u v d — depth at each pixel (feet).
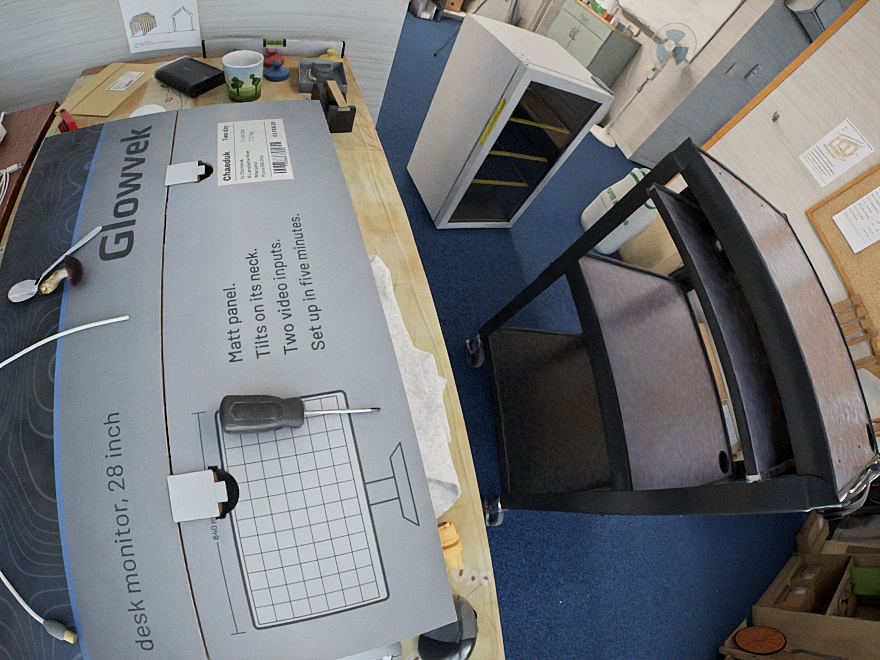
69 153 1.213
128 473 0.897
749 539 4.575
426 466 1.450
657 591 3.933
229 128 1.381
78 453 0.882
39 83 2.052
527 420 3.691
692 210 1.568
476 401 4.357
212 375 1.029
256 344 1.082
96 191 1.167
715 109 5.619
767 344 1.055
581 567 3.890
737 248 1.164
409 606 0.914
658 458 2.048
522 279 5.168
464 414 4.274
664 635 3.714
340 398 1.075
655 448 2.069
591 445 3.747
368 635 0.870
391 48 2.657
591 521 4.117
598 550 4.001
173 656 0.759
